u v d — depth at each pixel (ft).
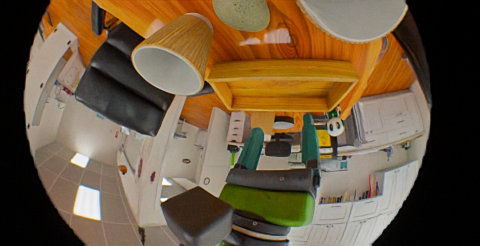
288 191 0.219
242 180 0.341
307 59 0.599
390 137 1.724
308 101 0.912
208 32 0.492
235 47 0.677
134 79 1.376
